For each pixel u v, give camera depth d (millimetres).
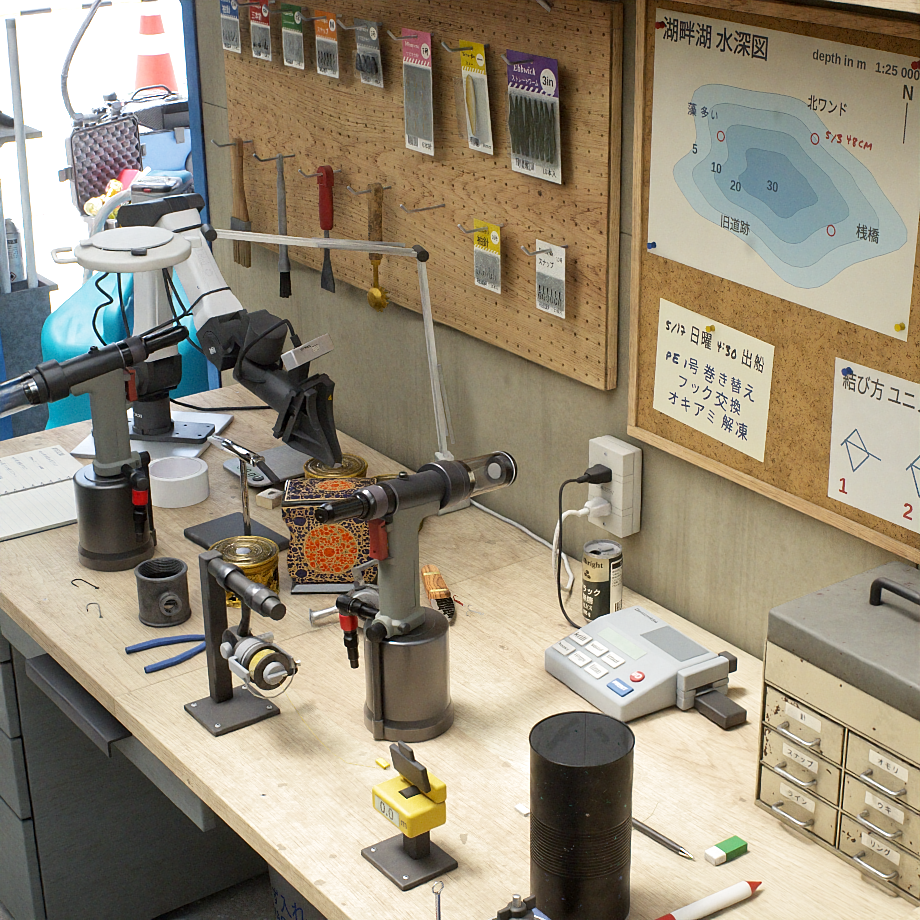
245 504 2502
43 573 2470
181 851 2874
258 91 2879
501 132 2362
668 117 2098
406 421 2789
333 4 2629
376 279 2652
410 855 1819
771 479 2102
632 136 2182
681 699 2087
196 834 2882
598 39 2154
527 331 2422
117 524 2449
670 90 2084
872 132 1844
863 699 1730
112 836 2783
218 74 3029
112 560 2463
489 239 2395
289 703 2127
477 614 2335
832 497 2023
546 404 2467
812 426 2024
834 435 1997
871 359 1924
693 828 1871
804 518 2091
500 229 2417
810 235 1953
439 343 2656
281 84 2812
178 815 2848
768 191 1991
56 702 2289
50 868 2731
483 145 2377
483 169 2416
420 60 2428
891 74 1805
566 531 2500
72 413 4188
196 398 3116
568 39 2201
